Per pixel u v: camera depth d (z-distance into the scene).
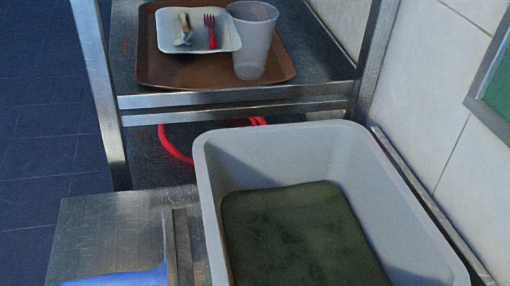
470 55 0.523
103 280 0.558
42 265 1.615
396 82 0.684
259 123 1.157
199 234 0.653
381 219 0.608
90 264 0.604
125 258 0.613
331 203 0.683
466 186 0.550
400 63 0.668
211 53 0.886
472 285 0.534
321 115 1.017
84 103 2.427
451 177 0.576
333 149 0.699
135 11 1.032
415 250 0.537
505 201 0.492
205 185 0.551
